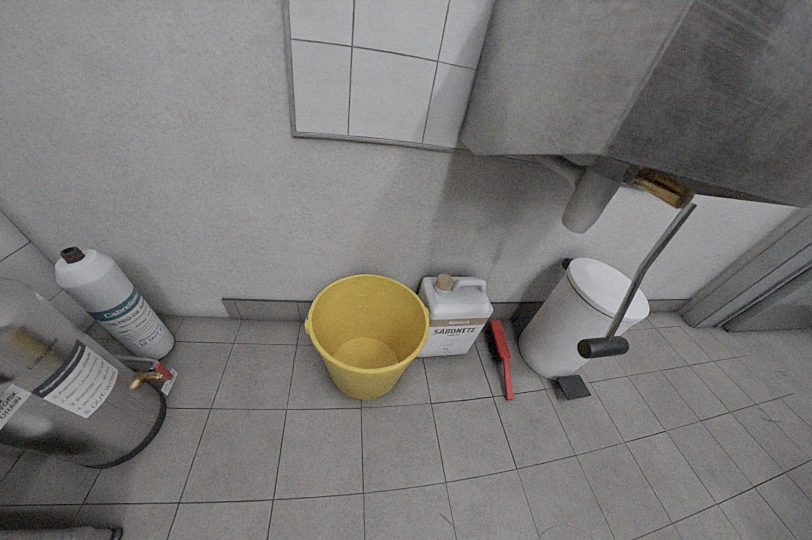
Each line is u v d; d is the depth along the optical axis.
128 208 0.508
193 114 0.414
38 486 0.409
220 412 0.591
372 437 0.617
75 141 0.403
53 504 0.397
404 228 0.654
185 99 0.396
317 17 0.347
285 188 0.540
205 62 0.366
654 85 0.159
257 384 0.663
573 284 0.653
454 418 0.684
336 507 0.496
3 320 0.266
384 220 0.631
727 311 1.058
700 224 0.779
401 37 0.379
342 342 0.795
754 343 1.114
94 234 0.535
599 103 0.194
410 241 0.685
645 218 0.728
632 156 0.196
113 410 0.418
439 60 0.408
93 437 0.394
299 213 0.587
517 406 0.732
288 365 0.722
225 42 0.354
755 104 0.173
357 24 0.360
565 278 0.700
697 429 0.731
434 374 0.779
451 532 0.490
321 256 0.681
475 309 0.685
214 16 0.330
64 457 0.382
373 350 0.805
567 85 0.227
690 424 0.742
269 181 0.524
